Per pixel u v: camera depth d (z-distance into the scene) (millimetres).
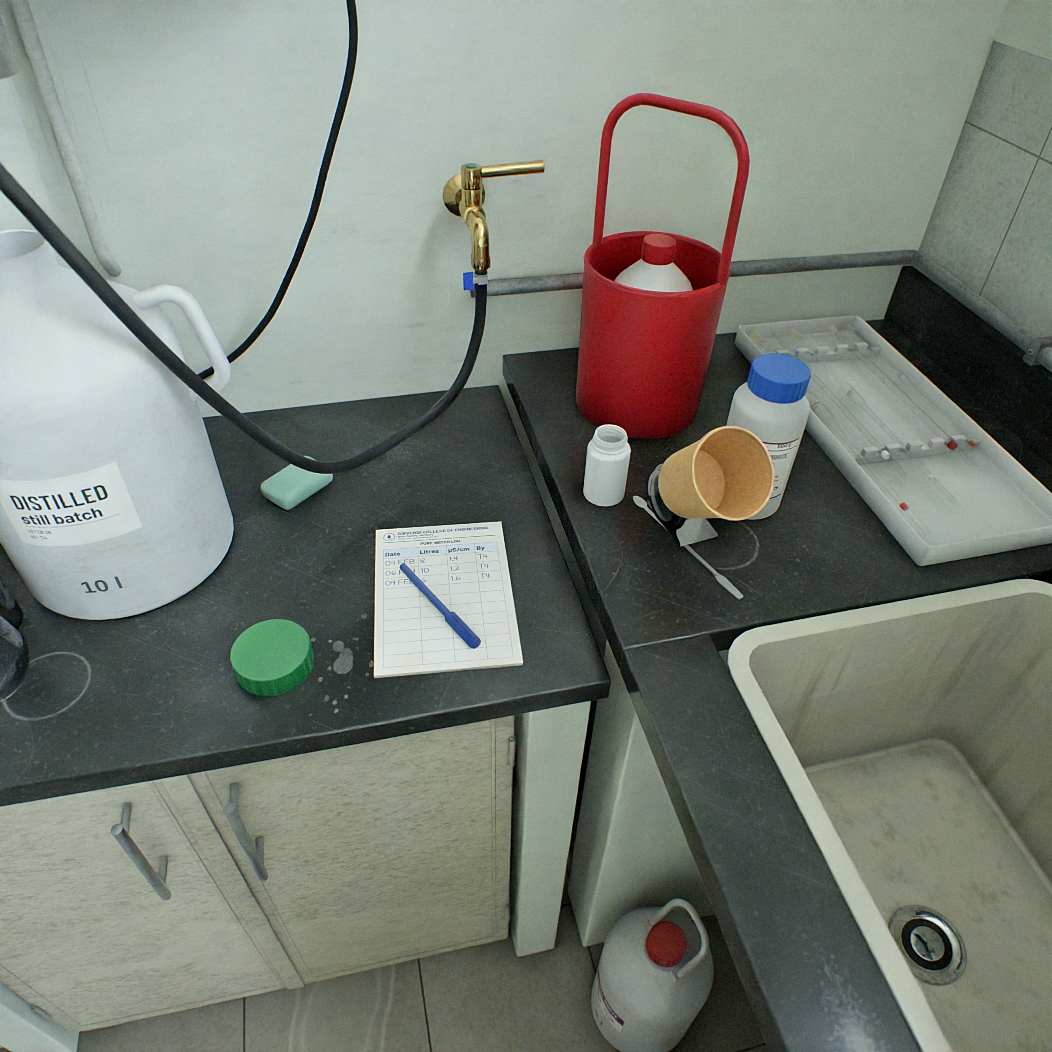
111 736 712
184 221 904
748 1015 1305
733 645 750
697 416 1026
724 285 883
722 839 606
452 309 1063
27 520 707
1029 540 848
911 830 907
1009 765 903
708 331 907
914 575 823
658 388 931
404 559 883
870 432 1005
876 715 915
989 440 962
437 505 958
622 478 867
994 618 832
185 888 956
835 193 1076
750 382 796
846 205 1093
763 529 869
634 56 897
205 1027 1267
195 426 783
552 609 841
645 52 896
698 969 1133
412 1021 1286
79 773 683
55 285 661
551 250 1038
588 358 954
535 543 914
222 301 980
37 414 638
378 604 833
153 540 770
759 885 580
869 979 533
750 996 547
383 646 793
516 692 762
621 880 1199
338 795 888
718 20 890
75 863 861
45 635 794
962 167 1060
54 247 594
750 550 844
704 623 767
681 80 927
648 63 905
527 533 926
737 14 890
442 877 1102
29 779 677
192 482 788
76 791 696
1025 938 817
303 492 944
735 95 953
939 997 774
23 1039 1133
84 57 772
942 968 794
